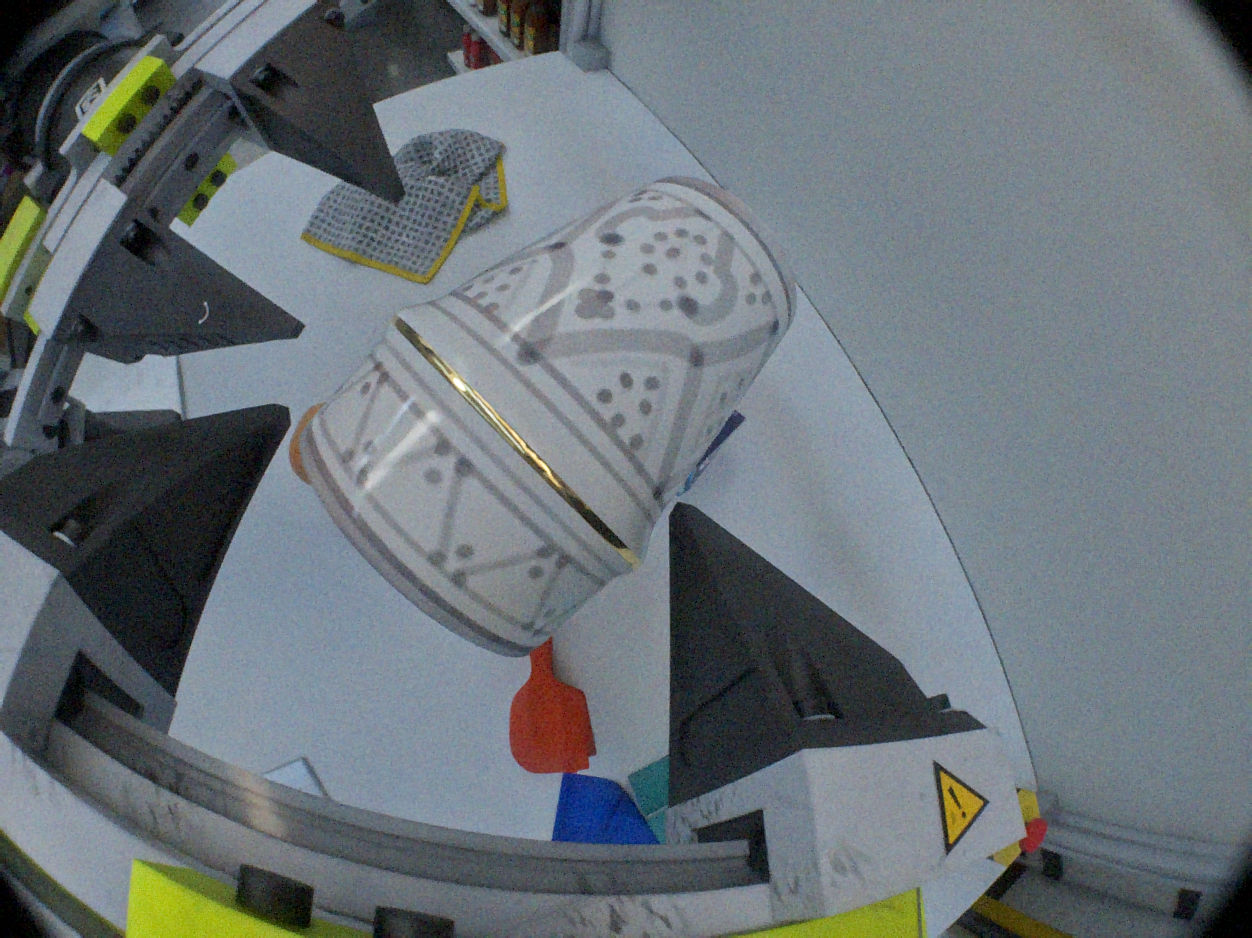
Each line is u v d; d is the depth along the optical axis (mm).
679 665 87
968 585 431
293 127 88
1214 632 160
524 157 480
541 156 483
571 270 90
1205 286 124
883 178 319
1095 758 293
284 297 404
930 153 267
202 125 82
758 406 441
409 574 78
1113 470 239
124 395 344
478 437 78
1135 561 234
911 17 201
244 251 409
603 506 86
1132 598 242
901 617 412
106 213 64
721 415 109
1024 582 359
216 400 370
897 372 418
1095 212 177
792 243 458
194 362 374
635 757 354
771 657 68
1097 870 624
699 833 62
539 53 952
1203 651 170
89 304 67
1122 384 211
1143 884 426
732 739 63
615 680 368
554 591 92
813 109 334
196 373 372
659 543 399
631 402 89
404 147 424
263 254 411
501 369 80
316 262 417
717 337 98
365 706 334
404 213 424
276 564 348
